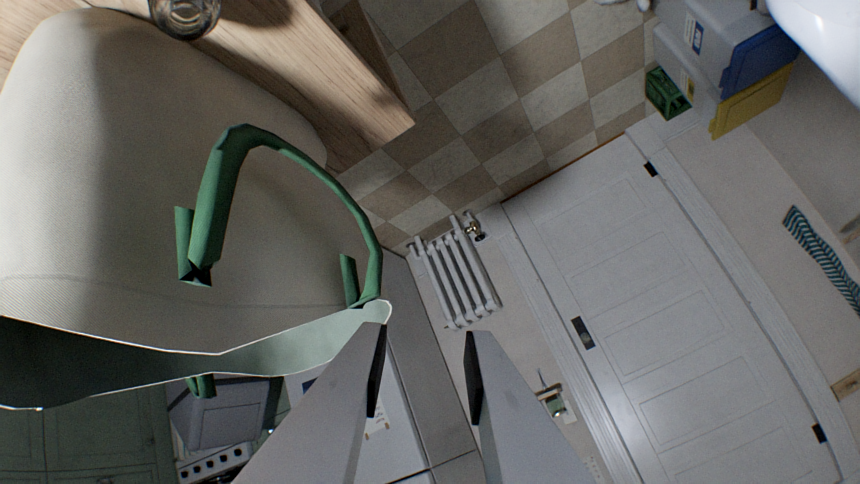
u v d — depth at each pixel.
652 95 2.086
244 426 1.882
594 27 1.649
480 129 1.963
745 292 1.921
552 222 2.473
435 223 2.584
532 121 2.047
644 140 2.338
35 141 0.250
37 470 1.756
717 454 1.806
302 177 0.509
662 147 2.284
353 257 0.473
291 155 0.407
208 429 1.757
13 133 0.249
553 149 2.330
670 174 2.233
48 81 0.276
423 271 2.717
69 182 0.253
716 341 1.938
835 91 1.360
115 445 2.190
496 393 0.109
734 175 2.102
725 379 1.880
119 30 0.353
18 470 1.670
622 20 1.663
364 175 1.955
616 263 2.255
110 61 0.319
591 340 2.192
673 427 1.919
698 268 2.064
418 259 2.649
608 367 2.121
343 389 0.106
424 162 2.028
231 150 0.312
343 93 0.563
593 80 1.936
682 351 2.003
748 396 1.816
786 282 1.867
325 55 0.505
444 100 1.723
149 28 0.384
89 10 0.346
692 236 2.118
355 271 0.433
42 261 0.230
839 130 1.447
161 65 0.383
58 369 0.350
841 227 1.732
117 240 0.271
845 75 0.265
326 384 0.107
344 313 0.573
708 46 1.396
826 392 1.651
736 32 1.256
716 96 1.541
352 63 0.528
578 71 1.848
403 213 2.357
